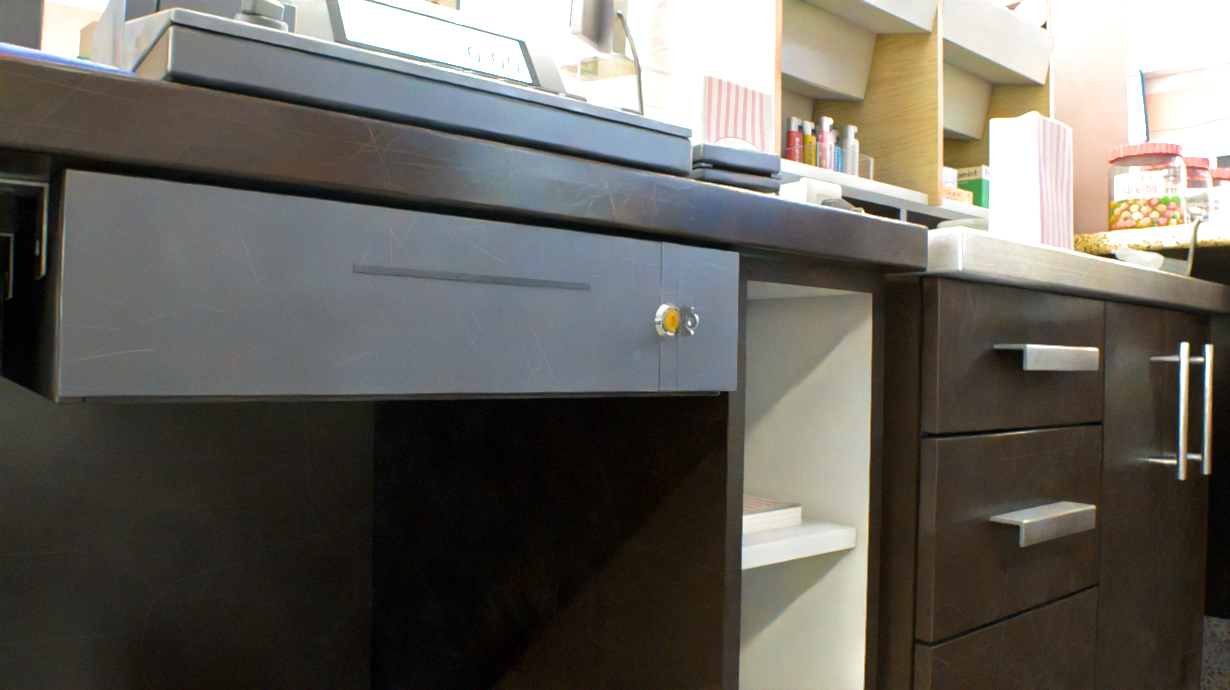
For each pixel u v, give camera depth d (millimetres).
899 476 807
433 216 474
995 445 845
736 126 857
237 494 1069
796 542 741
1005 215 948
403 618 1100
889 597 811
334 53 444
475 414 969
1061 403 934
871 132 1302
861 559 788
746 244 620
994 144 955
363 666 1170
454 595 998
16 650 921
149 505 1007
